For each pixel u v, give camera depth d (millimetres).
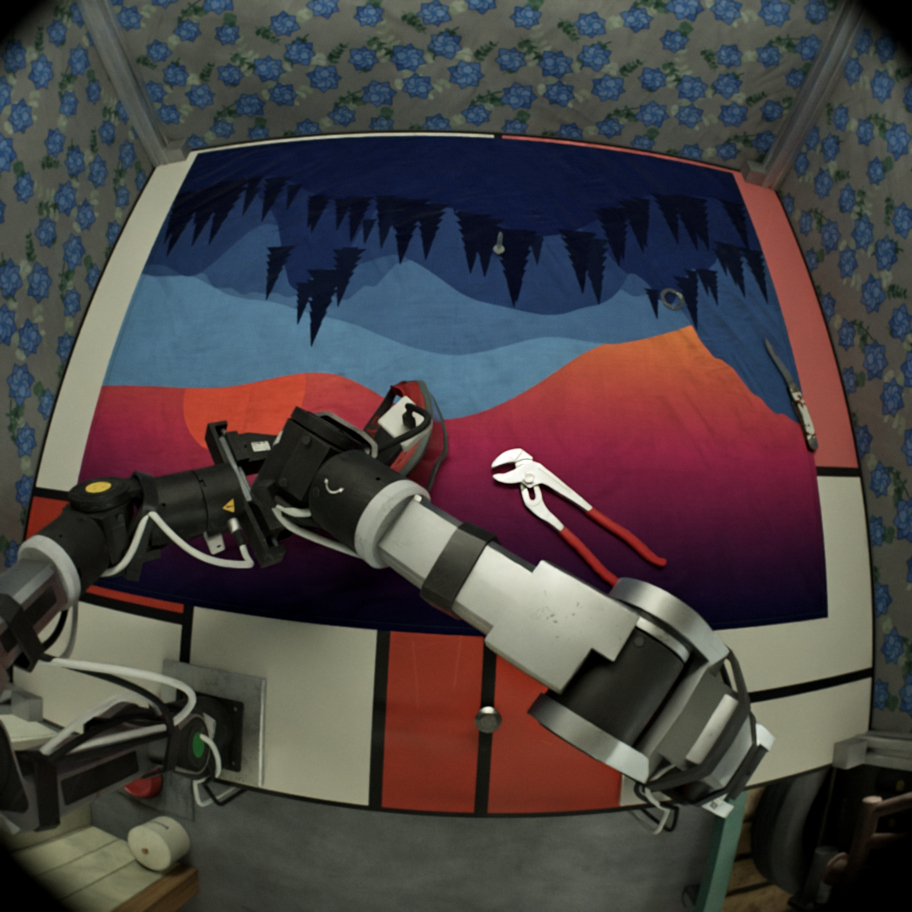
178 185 840
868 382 624
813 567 592
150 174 860
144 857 982
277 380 688
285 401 677
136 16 557
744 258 769
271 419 668
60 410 678
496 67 727
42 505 625
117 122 705
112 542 360
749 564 597
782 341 713
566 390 680
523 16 626
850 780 853
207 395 681
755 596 582
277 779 512
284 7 602
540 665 246
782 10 499
